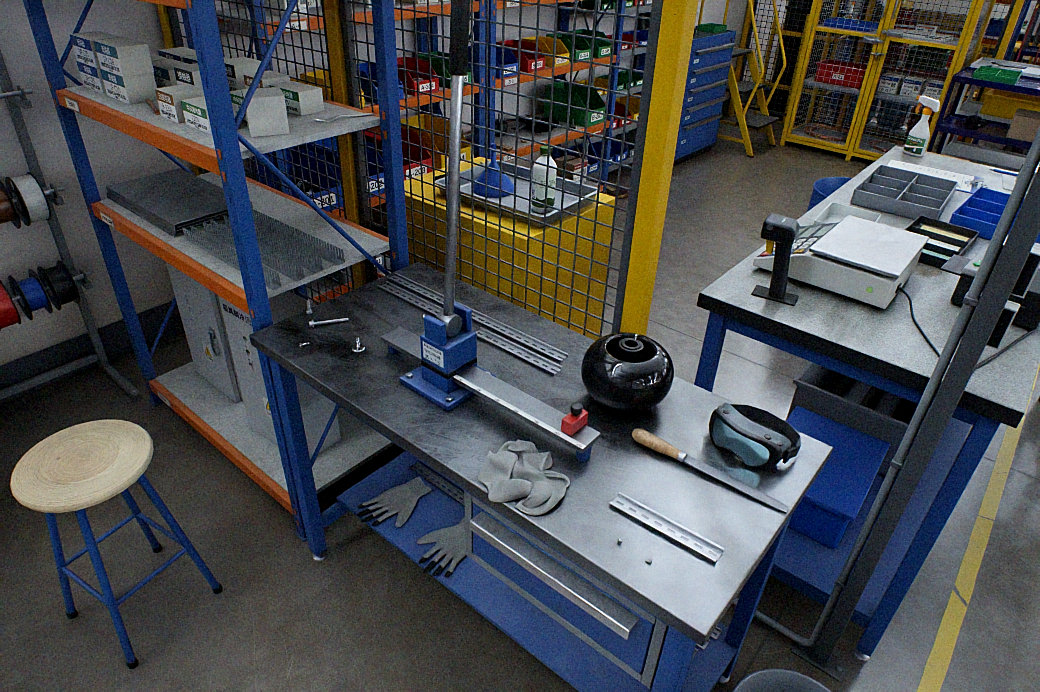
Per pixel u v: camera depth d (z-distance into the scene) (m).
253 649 1.772
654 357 1.334
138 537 2.071
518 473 1.198
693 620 0.981
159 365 2.847
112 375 2.727
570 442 1.231
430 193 2.137
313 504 1.902
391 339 1.504
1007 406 1.278
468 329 1.395
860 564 1.562
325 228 2.032
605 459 1.268
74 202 2.533
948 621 1.897
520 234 1.766
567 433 1.245
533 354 1.551
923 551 1.543
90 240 2.630
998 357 1.423
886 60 5.613
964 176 2.466
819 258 1.613
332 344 1.571
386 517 1.950
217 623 1.832
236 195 1.480
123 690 1.661
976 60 5.348
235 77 1.873
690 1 1.227
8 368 2.561
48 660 1.717
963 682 1.740
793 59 6.318
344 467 2.195
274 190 2.296
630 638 1.143
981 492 2.343
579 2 4.156
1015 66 4.899
